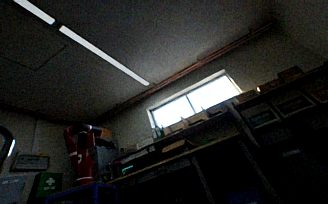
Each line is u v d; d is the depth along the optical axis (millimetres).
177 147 1821
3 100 2588
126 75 2722
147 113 3079
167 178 2052
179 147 1810
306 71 2092
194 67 2807
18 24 1794
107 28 2029
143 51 2416
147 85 2933
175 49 2513
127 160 2541
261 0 2174
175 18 2116
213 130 2356
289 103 2010
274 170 1838
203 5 2053
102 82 2734
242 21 2365
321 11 1754
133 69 2651
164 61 2657
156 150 2666
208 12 2143
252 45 2610
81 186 1374
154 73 2824
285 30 2354
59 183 2571
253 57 2519
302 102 1949
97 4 1787
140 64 2599
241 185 1927
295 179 1418
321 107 1500
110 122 3466
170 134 2356
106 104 3225
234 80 2516
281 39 2420
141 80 2798
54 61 2231
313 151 1447
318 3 1739
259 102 2136
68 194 1384
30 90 2537
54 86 2581
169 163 1748
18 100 2648
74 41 2068
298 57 2205
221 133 2286
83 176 1532
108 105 3264
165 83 2976
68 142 1873
